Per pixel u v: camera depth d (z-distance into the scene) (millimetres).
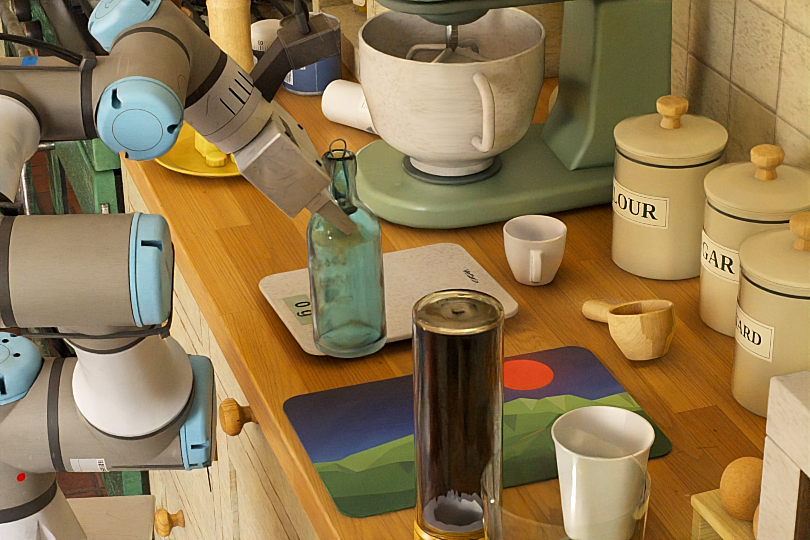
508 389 1686
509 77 1924
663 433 1615
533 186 2003
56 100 1381
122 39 1429
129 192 2524
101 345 1262
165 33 1433
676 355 1743
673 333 1717
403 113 1941
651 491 1539
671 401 1668
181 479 2486
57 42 2731
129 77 1373
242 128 1498
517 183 2011
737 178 1744
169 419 1387
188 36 1461
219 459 2180
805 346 1593
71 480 3228
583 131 2031
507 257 1870
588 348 1757
